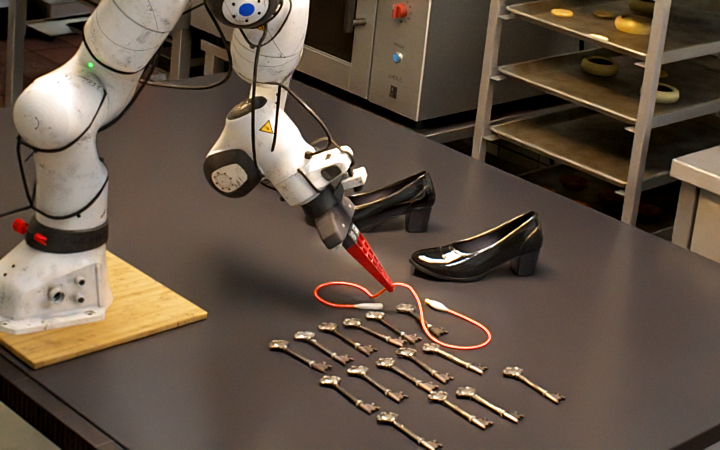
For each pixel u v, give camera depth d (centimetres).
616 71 356.4
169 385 225.1
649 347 255.3
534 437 222.6
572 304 268.3
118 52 227.0
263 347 240.0
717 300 276.8
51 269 235.9
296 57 239.0
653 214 347.3
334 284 265.3
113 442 208.9
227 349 238.0
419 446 216.6
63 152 229.6
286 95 254.9
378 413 224.3
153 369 229.2
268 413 220.7
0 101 567.4
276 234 283.3
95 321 239.4
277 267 269.4
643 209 352.9
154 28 226.1
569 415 230.0
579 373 243.5
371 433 218.6
